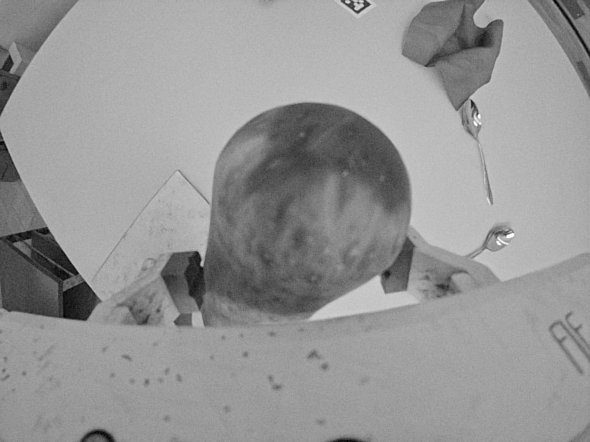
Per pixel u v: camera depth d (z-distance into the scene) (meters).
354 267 0.054
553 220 0.429
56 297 0.916
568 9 0.302
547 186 0.420
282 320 0.081
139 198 0.429
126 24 0.384
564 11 0.347
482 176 0.420
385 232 0.053
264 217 0.051
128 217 0.433
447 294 0.063
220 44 0.395
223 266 0.072
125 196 0.428
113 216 0.433
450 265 0.066
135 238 0.428
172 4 0.380
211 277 0.086
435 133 0.412
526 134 0.407
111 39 0.387
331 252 0.051
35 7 0.776
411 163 0.419
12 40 0.804
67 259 1.182
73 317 1.229
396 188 0.055
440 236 0.435
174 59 0.397
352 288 0.062
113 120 0.411
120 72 0.398
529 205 0.426
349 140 0.052
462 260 0.067
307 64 0.400
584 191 0.418
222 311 0.092
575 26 0.324
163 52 0.395
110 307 0.065
